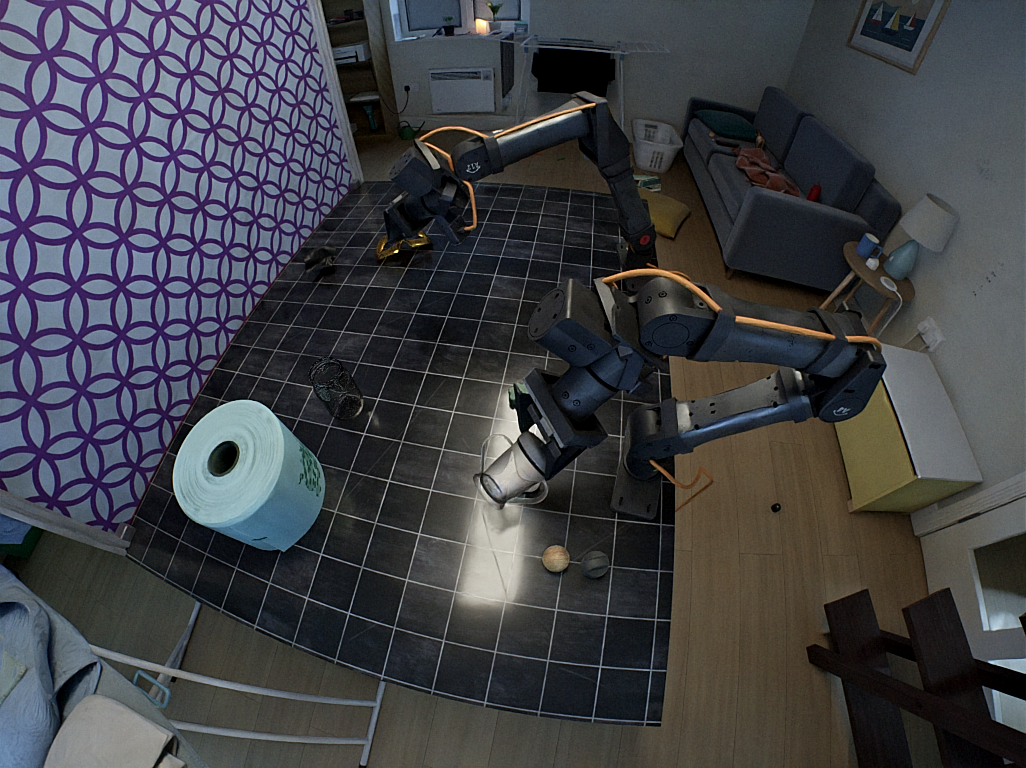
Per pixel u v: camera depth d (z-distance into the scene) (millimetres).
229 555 538
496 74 2826
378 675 447
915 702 505
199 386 737
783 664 914
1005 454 765
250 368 774
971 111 836
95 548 1111
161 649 929
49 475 393
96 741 217
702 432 472
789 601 1034
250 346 812
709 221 2334
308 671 958
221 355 797
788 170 1934
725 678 919
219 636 990
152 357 600
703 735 822
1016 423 738
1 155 260
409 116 3248
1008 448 757
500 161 592
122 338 526
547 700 429
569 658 463
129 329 539
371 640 477
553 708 422
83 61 320
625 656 460
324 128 995
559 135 580
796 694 849
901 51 1114
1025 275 718
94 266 447
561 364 762
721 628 1015
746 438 1416
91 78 343
